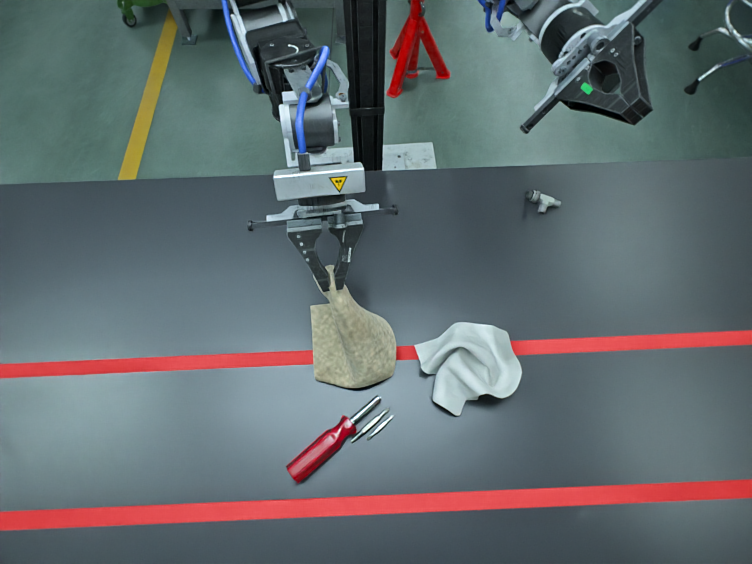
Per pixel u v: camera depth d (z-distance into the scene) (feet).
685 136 5.667
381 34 2.041
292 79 1.504
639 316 2.194
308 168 1.385
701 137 5.657
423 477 1.900
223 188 2.552
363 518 1.837
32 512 1.860
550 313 2.206
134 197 2.533
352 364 1.924
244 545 1.801
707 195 2.491
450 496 1.867
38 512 1.860
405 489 1.881
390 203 2.494
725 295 2.236
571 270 2.305
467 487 1.881
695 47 6.288
